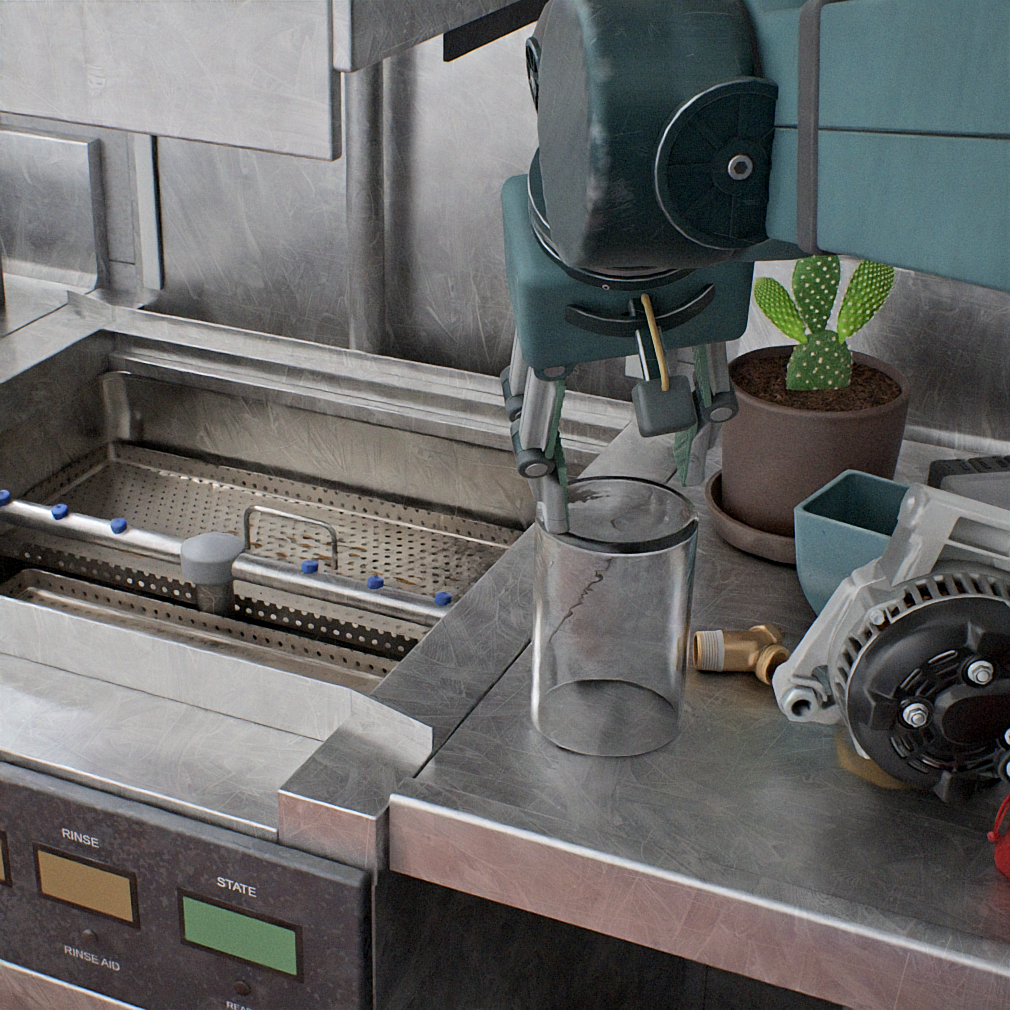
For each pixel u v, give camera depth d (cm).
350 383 172.8
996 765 109.1
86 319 181.7
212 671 123.0
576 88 63.7
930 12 48.9
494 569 137.0
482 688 122.1
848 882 104.4
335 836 110.9
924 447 158.2
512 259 84.7
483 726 118.0
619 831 108.3
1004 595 107.6
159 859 115.6
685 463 101.4
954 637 105.6
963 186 47.5
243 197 176.0
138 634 124.5
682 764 114.6
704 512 146.2
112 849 117.1
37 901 122.1
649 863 104.2
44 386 173.2
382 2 90.4
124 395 182.7
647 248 65.0
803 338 136.7
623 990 172.4
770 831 108.6
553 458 96.0
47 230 189.9
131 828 115.6
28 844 120.2
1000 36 44.9
